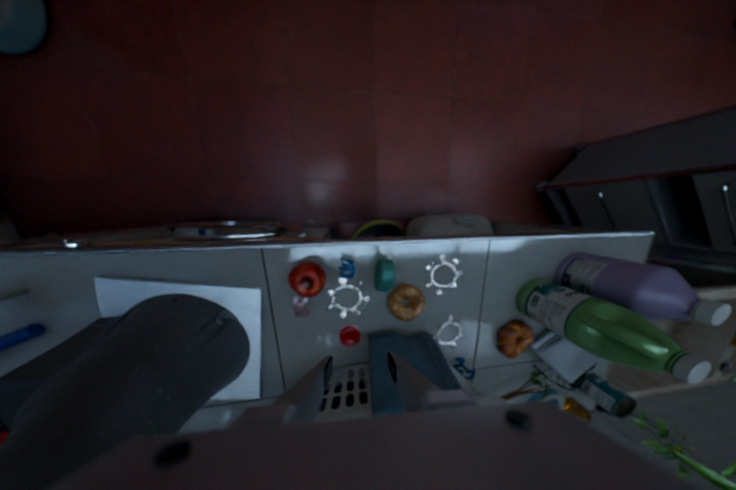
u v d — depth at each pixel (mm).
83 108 1023
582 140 1491
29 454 191
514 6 1208
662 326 1119
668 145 986
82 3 934
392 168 1330
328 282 501
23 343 428
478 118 1336
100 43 975
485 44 1234
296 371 550
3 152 1018
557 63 1328
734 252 912
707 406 907
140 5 964
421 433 55
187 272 444
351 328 529
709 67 1504
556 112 1408
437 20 1165
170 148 1120
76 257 404
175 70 1042
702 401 931
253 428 60
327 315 522
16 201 1073
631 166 1053
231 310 466
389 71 1191
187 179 1169
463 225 954
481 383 672
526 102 1359
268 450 51
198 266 444
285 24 1064
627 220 1165
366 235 1312
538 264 587
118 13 960
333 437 55
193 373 360
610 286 477
